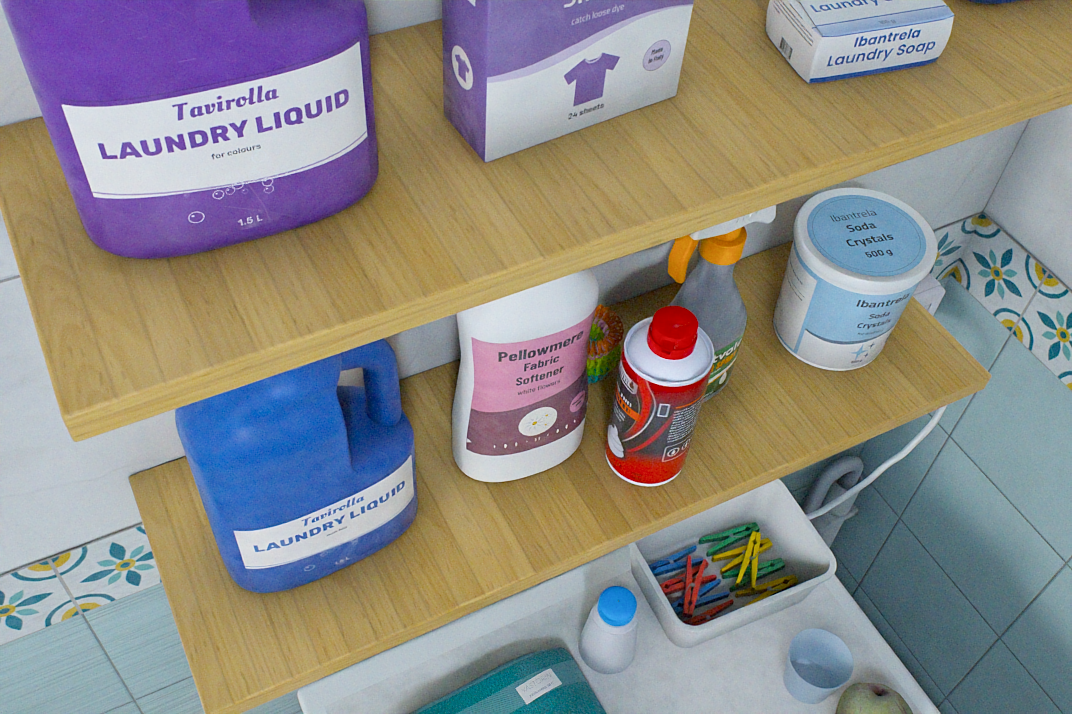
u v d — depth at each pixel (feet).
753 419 2.944
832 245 2.834
